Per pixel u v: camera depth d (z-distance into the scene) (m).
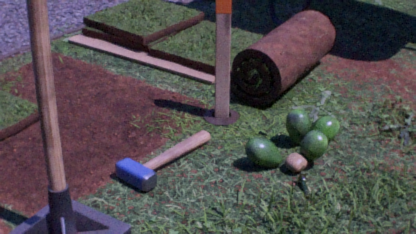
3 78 2.001
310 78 2.008
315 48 1.925
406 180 1.516
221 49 1.673
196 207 1.433
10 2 2.667
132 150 1.638
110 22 2.217
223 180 1.526
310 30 1.939
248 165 1.581
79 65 2.087
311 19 1.989
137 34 2.115
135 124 1.754
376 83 1.985
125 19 2.226
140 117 1.788
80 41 2.221
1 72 2.042
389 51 2.210
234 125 1.750
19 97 1.889
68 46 2.223
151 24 2.192
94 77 2.008
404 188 1.446
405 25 2.446
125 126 1.744
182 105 1.849
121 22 2.214
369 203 1.421
